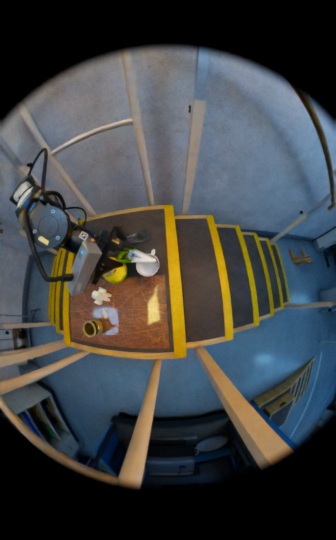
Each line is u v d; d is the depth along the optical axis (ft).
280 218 2.911
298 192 1.650
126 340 1.420
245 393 2.344
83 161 1.250
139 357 1.360
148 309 1.546
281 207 2.400
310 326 2.801
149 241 1.836
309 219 2.507
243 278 2.307
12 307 2.390
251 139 0.959
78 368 2.728
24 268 3.438
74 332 1.419
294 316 3.078
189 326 1.775
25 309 3.174
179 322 1.496
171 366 2.906
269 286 2.552
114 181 1.868
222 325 1.756
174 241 1.829
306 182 1.247
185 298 1.906
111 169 1.590
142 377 2.781
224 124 0.847
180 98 0.540
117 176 1.771
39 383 1.942
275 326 3.066
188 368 2.870
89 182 1.721
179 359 2.973
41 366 2.465
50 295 3.044
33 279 3.733
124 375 2.782
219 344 3.063
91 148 1.079
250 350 2.908
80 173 1.455
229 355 2.926
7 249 2.321
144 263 1.708
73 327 1.443
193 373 2.807
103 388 2.551
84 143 0.947
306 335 2.708
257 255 2.810
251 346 2.949
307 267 3.667
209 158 1.510
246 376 2.601
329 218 1.935
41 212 0.285
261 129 0.713
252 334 3.074
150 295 1.600
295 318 3.046
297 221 2.257
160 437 1.419
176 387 2.658
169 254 1.769
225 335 1.704
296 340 2.741
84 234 0.605
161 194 2.387
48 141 0.588
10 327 1.097
